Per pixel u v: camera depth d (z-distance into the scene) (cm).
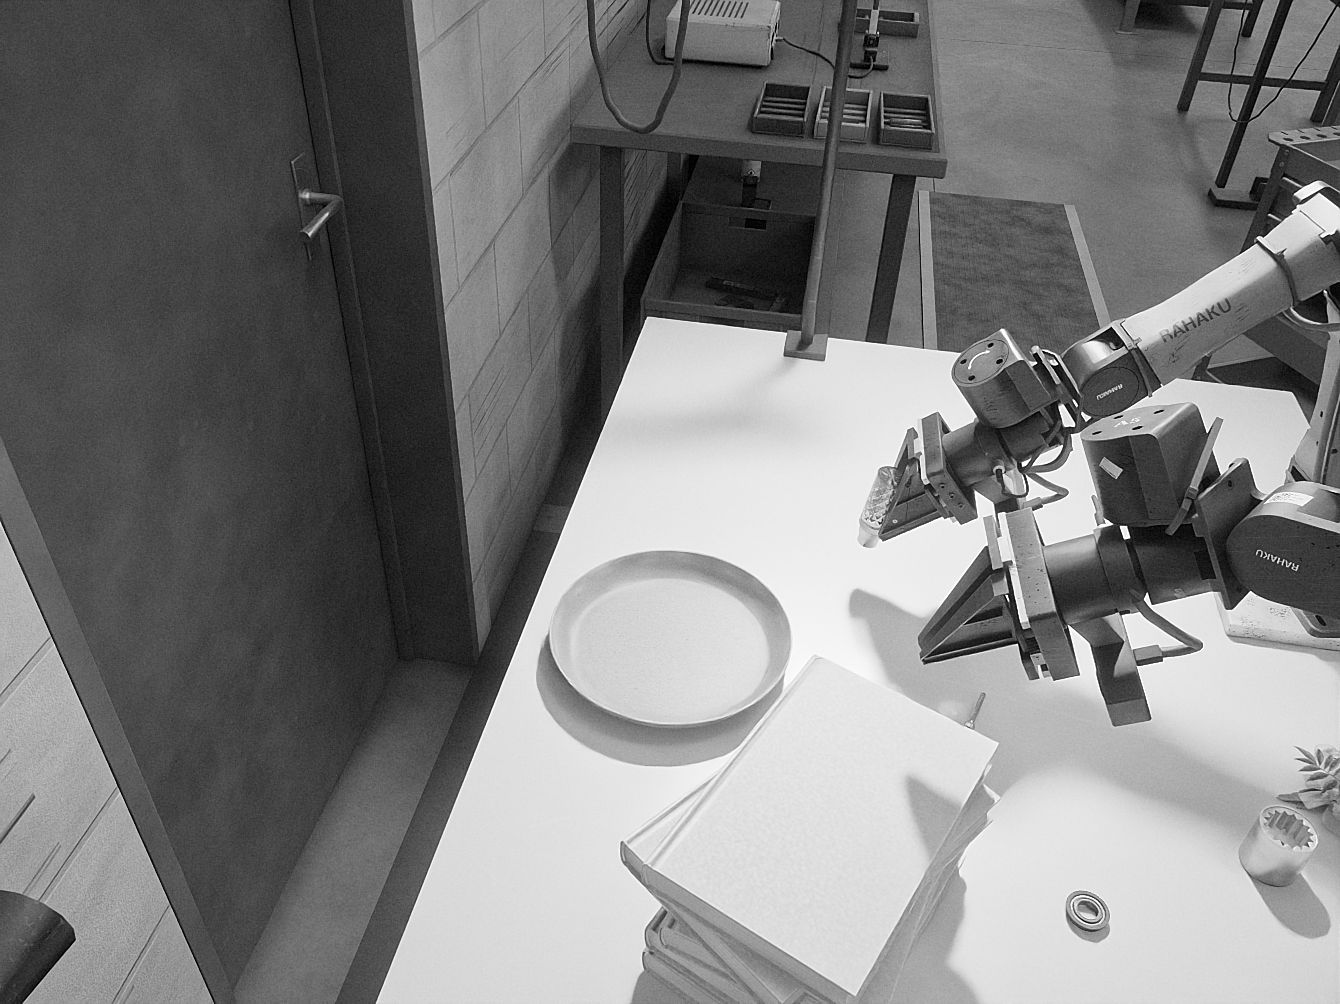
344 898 182.6
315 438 172.4
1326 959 86.3
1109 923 88.1
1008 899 89.5
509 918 86.6
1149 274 378.6
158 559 133.2
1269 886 91.3
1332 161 267.8
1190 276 378.5
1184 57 587.2
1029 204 421.7
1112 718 75.0
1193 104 525.5
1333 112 347.6
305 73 152.3
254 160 143.4
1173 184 444.4
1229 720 105.5
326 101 154.8
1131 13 615.1
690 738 101.4
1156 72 564.1
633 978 83.1
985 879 90.9
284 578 167.9
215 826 156.3
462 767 204.5
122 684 129.1
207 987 126.6
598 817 94.3
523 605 239.0
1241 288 94.8
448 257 176.0
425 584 212.0
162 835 112.3
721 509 128.3
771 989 70.4
